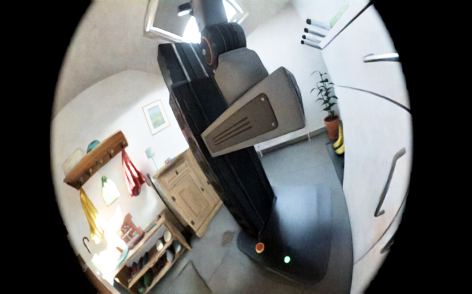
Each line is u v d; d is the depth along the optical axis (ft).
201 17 0.480
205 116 1.102
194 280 1.315
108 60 1.247
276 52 3.115
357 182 0.505
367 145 0.314
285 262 0.706
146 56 2.709
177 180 2.906
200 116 1.065
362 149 0.405
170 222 2.878
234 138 0.674
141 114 3.134
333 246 0.629
